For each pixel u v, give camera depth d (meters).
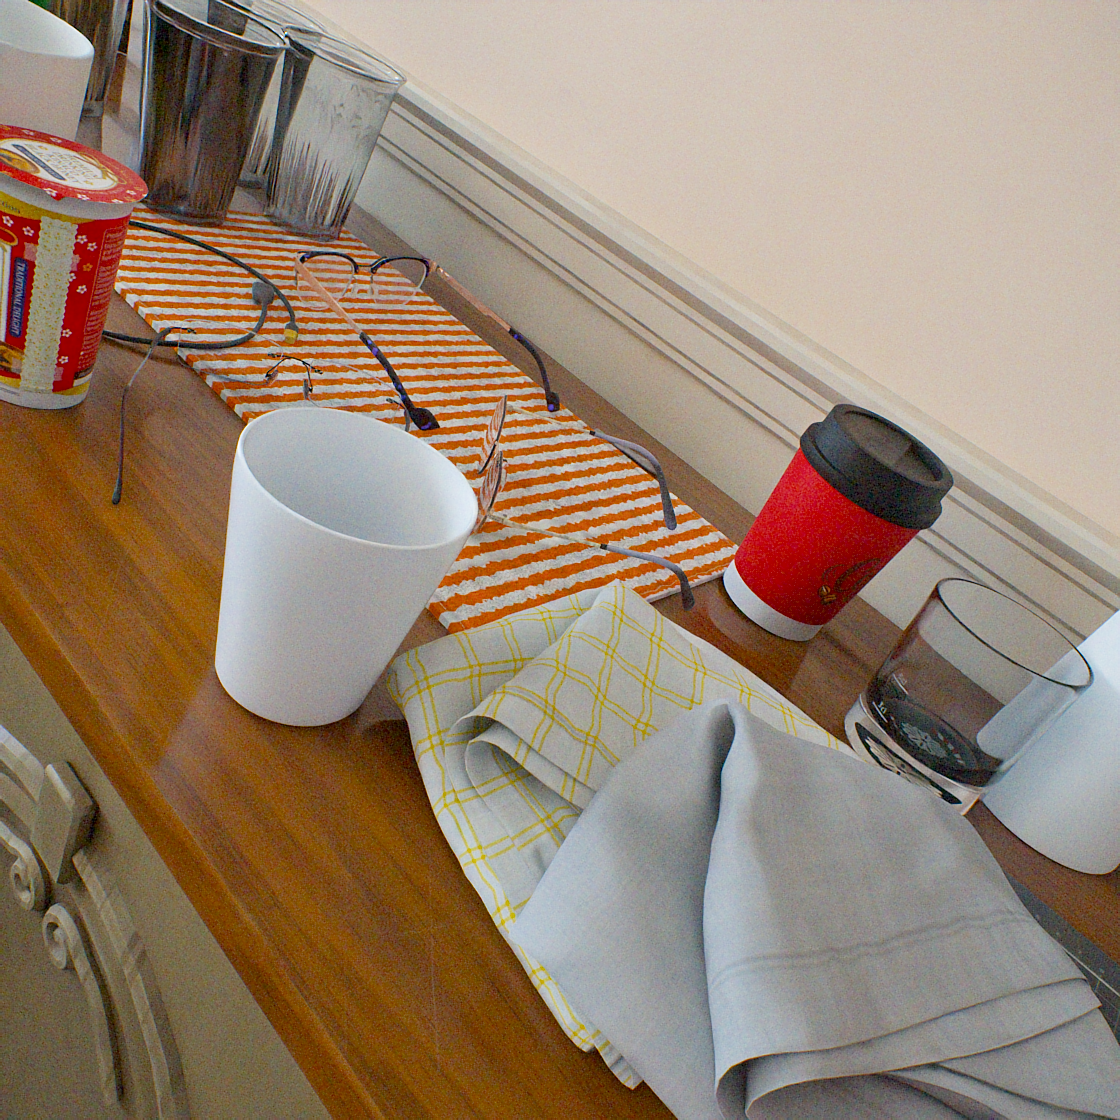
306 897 0.319
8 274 0.429
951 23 0.598
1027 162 0.584
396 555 0.318
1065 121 0.569
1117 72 0.552
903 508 0.520
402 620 0.350
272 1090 0.377
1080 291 0.578
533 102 0.804
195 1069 0.416
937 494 0.521
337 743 0.376
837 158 0.654
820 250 0.671
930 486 0.515
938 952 0.362
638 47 0.734
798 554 0.547
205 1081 0.412
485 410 0.660
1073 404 0.589
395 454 0.386
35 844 0.461
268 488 0.372
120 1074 0.463
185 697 0.365
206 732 0.356
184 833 0.321
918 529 0.528
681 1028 0.302
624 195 0.763
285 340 0.617
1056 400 0.595
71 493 0.432
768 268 0.697
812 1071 0.288
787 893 0.329
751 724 0.355
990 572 0.624
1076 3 0.559
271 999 0.296
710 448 0.751
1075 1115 0.343
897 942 0.355
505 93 0.820
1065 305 0.584
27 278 0.430
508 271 0.851
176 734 0.350
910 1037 0.327
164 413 0.511
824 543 0.537
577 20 0.764
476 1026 0.306
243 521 0.325
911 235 0.632
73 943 0.462
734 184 0.703
